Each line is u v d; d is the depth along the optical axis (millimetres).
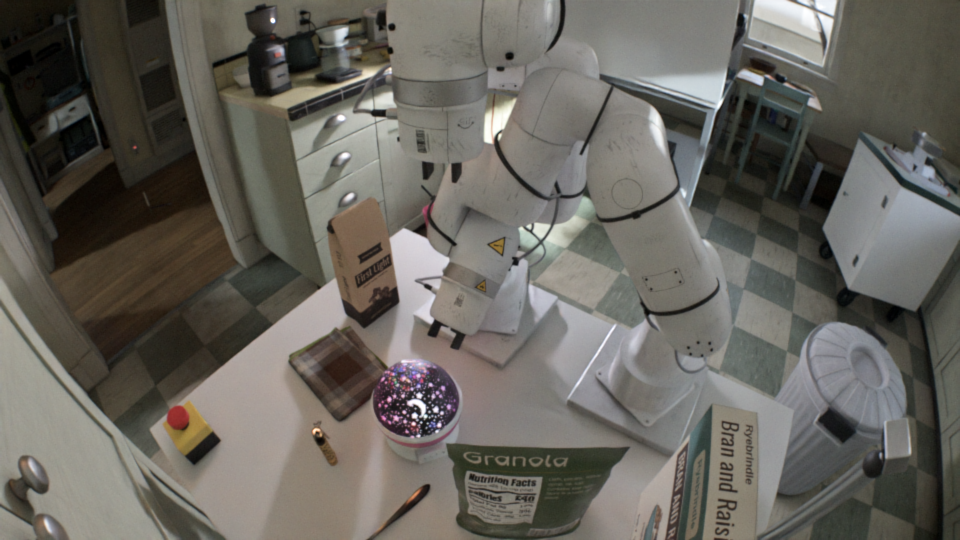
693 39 1630
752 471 326
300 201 1510
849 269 1808
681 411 643
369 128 1602
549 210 611
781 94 2451
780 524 376
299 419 636
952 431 1028
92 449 389
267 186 1631
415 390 538
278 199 1625
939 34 1691
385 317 811
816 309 1896
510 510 428
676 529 350
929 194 1280
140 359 1545
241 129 1529
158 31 2288
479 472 401
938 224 1328
